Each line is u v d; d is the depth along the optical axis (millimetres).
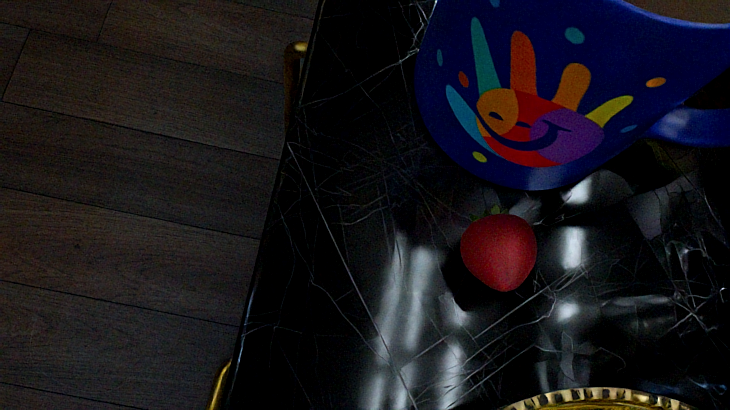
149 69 1150
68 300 1009
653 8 210
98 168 1082
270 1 1224
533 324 209
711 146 210
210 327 1021
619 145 192
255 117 1145
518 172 208
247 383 193
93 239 1043
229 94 1153
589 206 225
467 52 176
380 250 211
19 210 1044
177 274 1041
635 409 179
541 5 140
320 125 222
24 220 1040
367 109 227
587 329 211
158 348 1002
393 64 234
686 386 208
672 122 215
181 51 1168
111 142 1099
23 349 978
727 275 223
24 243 1028
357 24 237
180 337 1011
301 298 203
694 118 214
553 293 213
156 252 1048
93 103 1117
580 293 214
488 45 165
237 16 1205
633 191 229
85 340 993
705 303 218
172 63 1159
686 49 135
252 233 1078
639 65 142
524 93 168
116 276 1029
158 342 1005
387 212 215
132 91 1133
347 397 195
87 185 1071
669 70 143
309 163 217
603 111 163
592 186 227
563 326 210
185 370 996
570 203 224
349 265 208
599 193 227
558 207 223
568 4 135
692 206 230
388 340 202
